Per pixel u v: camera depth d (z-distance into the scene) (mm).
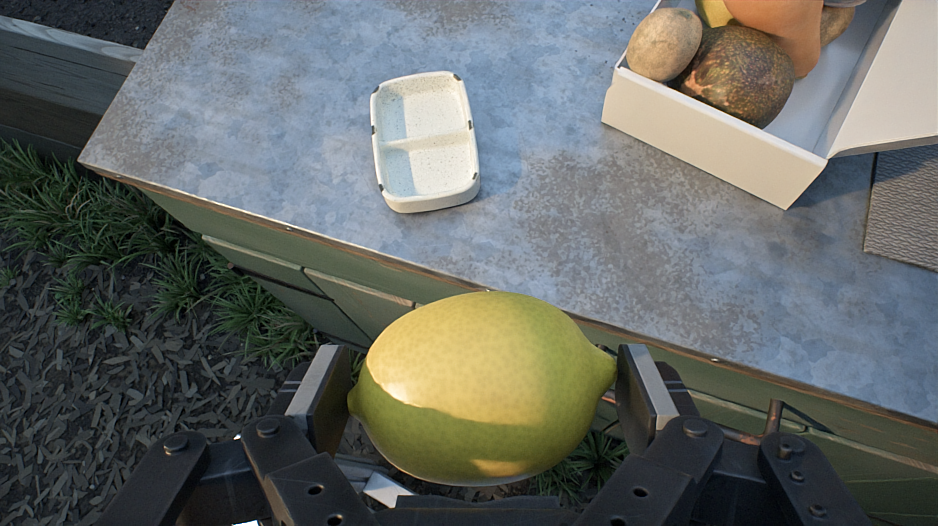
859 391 390
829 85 468
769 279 421
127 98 523
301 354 1158
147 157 500
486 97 492
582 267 436
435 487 1091
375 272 533
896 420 403
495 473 157
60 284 1299
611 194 453
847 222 430
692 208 444
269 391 1179
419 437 154
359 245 456
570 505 1061
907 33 392
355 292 641
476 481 161
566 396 154
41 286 1302
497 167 469
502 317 160
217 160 493
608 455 1034
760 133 389
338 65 516
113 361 1227
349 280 598
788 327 408
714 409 578
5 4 874
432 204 447
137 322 1252
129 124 514
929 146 441
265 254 646
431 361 155
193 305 1182
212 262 1231
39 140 1224
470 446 152
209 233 619
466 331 157
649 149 463
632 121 449
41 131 1156
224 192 482
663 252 434
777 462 122
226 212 497
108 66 768
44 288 1298
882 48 402
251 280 1223
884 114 364
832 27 450
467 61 506
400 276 517
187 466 125
